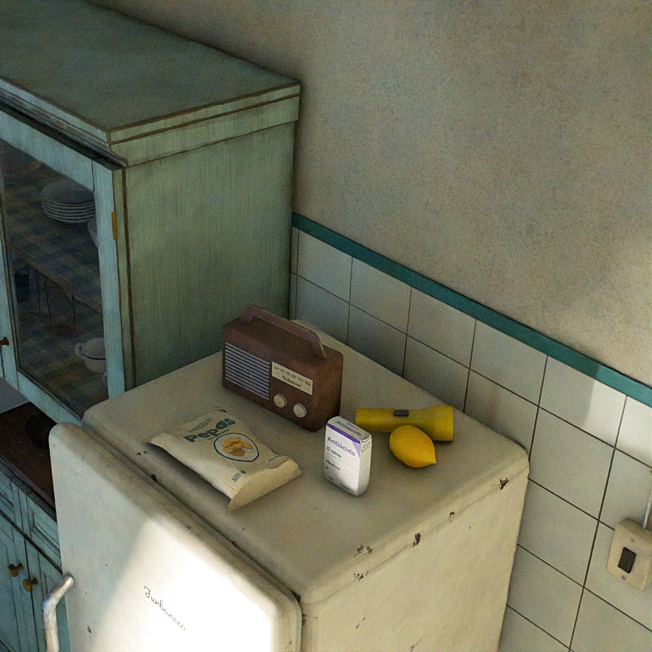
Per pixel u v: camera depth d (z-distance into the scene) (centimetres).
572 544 187.0
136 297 193.5
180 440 168.4
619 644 186.6
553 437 182.1
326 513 161.1
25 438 269.9
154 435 174.4
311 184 207.8
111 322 196.2
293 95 198.3
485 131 172.4
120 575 174.9
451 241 185.7
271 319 178.8
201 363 194.9
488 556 180.4
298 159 208.2
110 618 183.8
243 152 197.3
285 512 160.9
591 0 151.1
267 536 156.3
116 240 185.4
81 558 184.6
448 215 184.2
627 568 174.1
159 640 172.0
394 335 203.2
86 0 240.6
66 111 180.5
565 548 188.6
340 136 197.5
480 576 181.4
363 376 193.4
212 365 194.4
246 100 190.8
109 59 204.7
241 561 153.1
